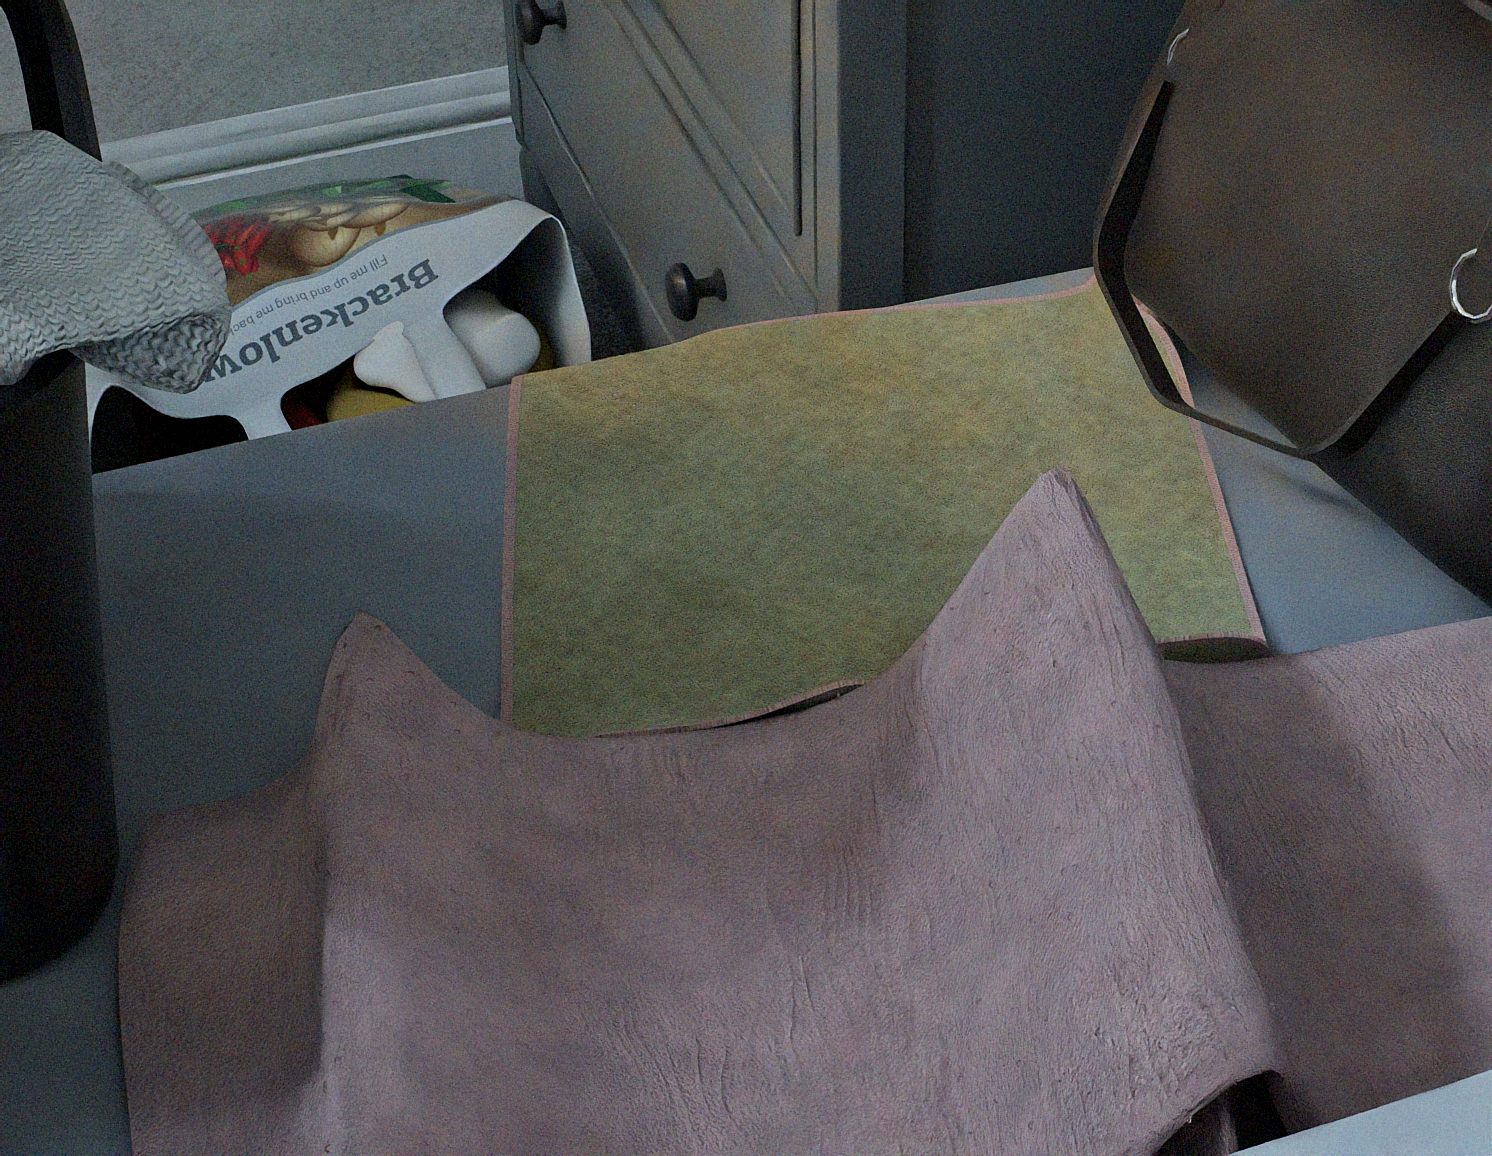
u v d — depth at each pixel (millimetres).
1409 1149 513
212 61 2003
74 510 801
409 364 1706
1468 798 955
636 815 919
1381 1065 866
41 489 774
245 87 2028
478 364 1716
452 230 1779
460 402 1166
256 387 1704
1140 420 1166
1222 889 777
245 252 1779
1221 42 1124
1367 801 954
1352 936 910
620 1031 850
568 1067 816
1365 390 1055
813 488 1120
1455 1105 523
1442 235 1027
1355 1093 844
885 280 1343
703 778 949
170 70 1993
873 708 970
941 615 960
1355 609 1078
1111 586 864
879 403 1168
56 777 845
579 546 1085
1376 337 1051
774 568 1079
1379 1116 533
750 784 950
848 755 957
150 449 1817
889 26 1252
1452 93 1036
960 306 1231
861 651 1042
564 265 1766
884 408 1165
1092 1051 772
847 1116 851
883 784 936
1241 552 1103
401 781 846
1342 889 924
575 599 1059
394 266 1760
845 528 1100
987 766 886
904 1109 849
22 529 774
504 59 2107
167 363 726
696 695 1019
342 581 1067
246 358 1724
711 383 1175
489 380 1720
